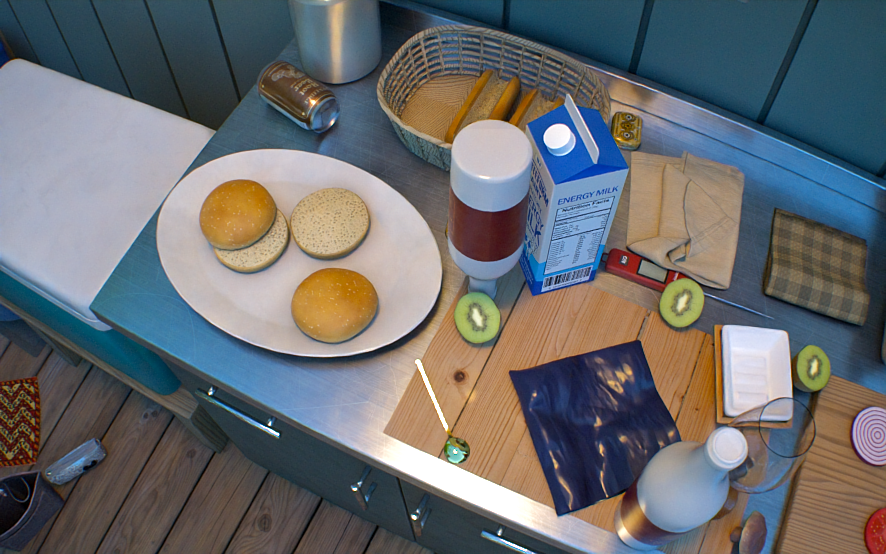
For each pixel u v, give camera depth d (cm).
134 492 168.7
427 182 101.7
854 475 79.8
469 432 84.9
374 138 105.4
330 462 117.6
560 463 80.7
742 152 105.2
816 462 80.8
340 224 95.0
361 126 106.4
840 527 76.8
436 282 91.3
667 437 81.5
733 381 85.4
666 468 63.1
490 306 87.9
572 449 82.2
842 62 86.5
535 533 80.1
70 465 164.8
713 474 57.0
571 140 73.6
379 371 88.5
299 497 169.9
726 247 95.4
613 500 81.0
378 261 94.6
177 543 163.1
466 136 69.4
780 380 83.7
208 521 166.2
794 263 93.5
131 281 94.0
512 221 73.5
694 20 93.3
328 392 87.2
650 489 64.3
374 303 89.3
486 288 88.6
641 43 102.4
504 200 69.8
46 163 117.5
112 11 151.0
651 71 104.4
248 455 158.1
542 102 106.7
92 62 174.5
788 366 83.4
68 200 113.6
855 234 98.6
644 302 93.2
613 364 88.1
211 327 91.0
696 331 91.1
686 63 100.1
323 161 100.3
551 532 79.4
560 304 92.9
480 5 108.4
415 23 114.1
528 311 92.4
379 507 134.3
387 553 163.9
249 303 91.5
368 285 89.9
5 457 169.9
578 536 79.1
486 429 85.1
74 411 178.3
